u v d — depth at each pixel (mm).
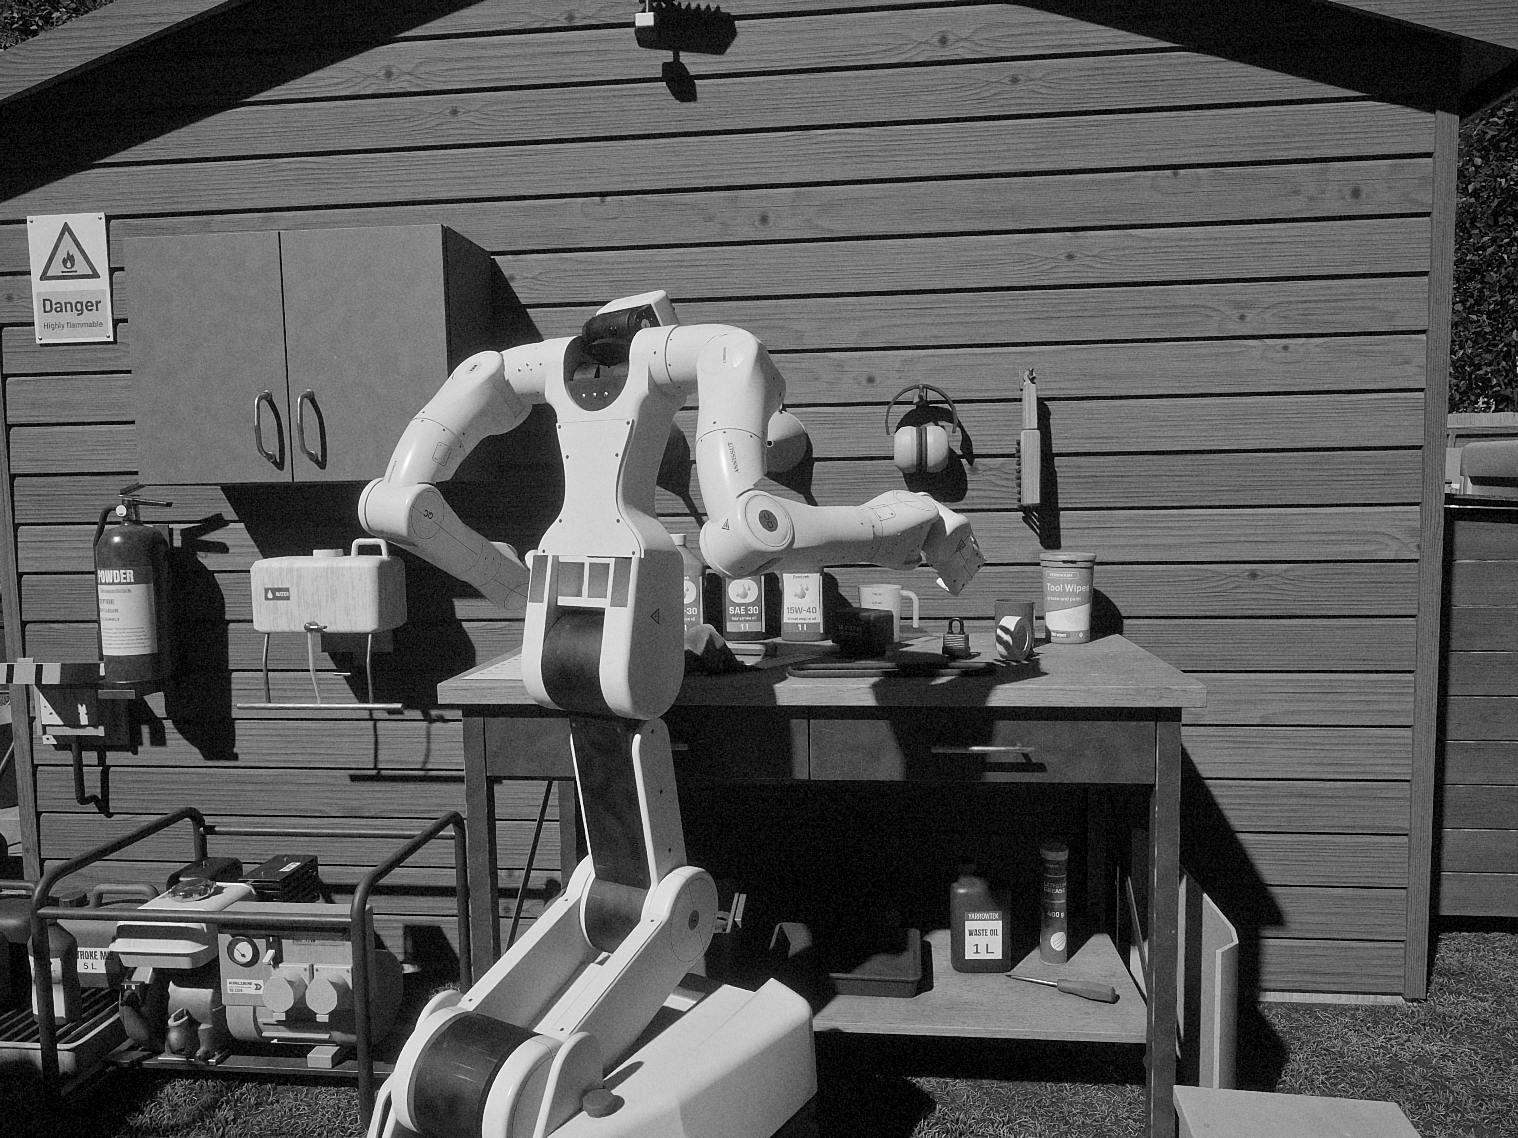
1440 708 2446
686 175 2220
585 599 1462
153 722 2463
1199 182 2118
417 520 1427
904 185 2180
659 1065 1376
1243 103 2103
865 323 2210
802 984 1899
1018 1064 2015
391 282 2038
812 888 2329
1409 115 2067
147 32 2194
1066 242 2154
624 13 2205
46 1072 1822
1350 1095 1893
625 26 2216
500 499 2325
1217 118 2104
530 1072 1238
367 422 2067
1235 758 2208
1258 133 2097
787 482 2257
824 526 1291
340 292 2050
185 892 1923
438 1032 1322
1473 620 2421
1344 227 2097
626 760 1479
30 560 2454
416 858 2418
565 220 2256
